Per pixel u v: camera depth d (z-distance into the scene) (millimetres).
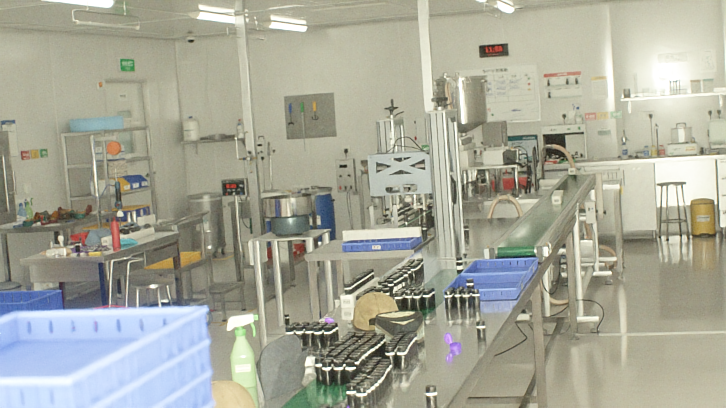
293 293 10250
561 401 6108
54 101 10795
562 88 12476
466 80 9109
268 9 10165
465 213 9068
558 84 12482
